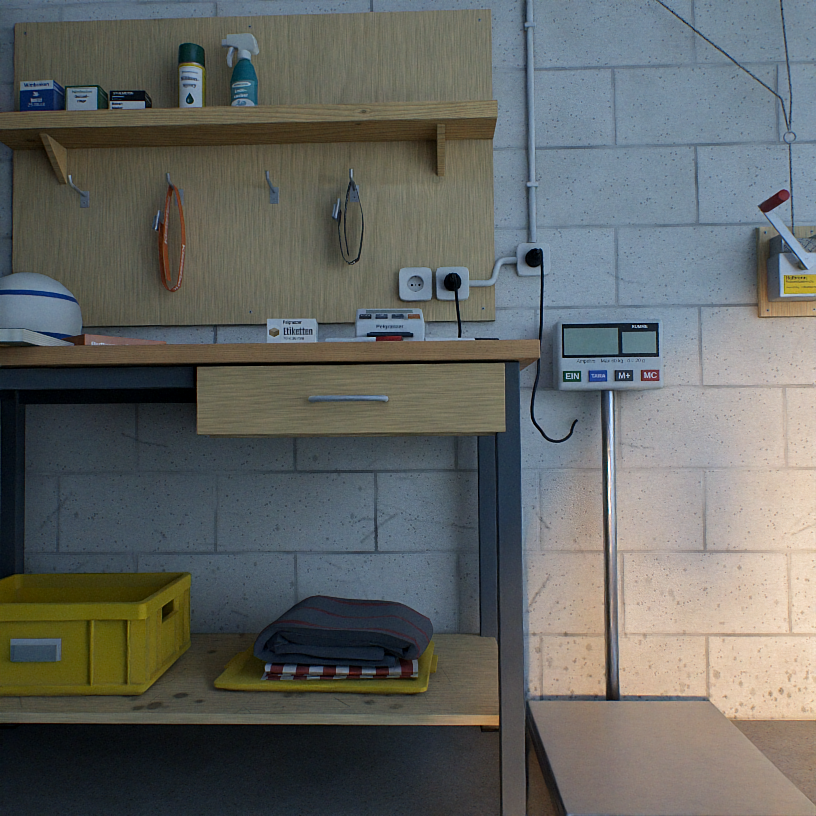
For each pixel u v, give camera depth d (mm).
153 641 1415
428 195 1808
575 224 1813
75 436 1840
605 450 1725
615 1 1827
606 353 1706
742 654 1764
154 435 1833
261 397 1223
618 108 1818
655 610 1775
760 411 1781
